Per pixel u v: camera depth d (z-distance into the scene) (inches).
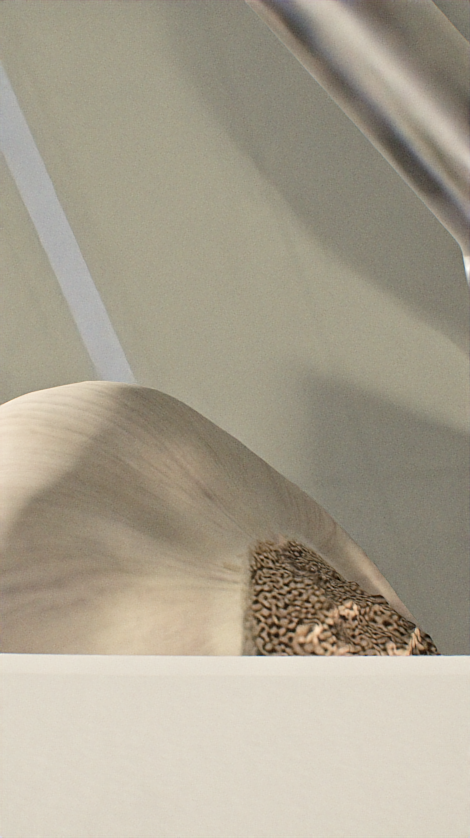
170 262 8.49
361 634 4.30
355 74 5.95
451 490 8.38
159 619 4.00
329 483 8.79
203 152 7.97
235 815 2.04
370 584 4.94
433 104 5.89
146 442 4.52
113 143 8.23
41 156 8.53
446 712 2.43
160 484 4.43
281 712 2.42
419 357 8.01
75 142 8.35
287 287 8.18
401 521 8.68
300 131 7.62
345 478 8.71
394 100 5.93
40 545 3.88
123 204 8.43
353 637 4.30
